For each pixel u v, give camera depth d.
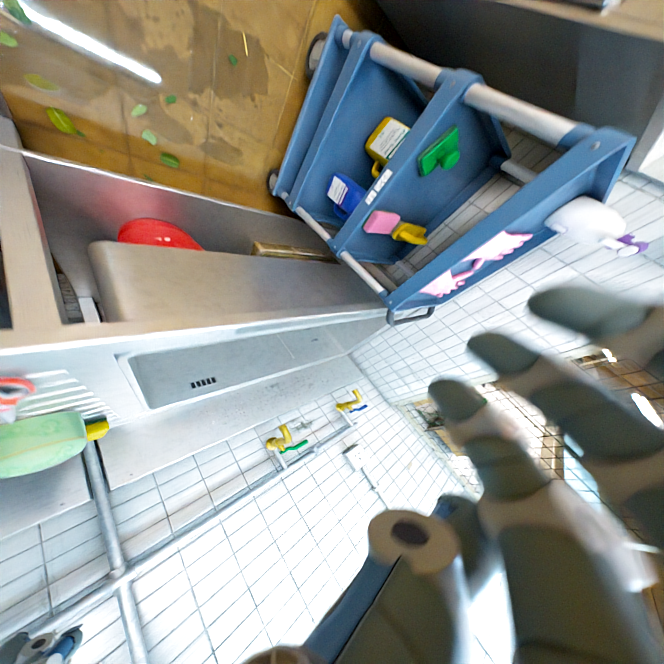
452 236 0.797
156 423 0.680
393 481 0.931
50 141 0.558
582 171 0.315
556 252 0.628
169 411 0.716
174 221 0.686
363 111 0.609
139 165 0.672
